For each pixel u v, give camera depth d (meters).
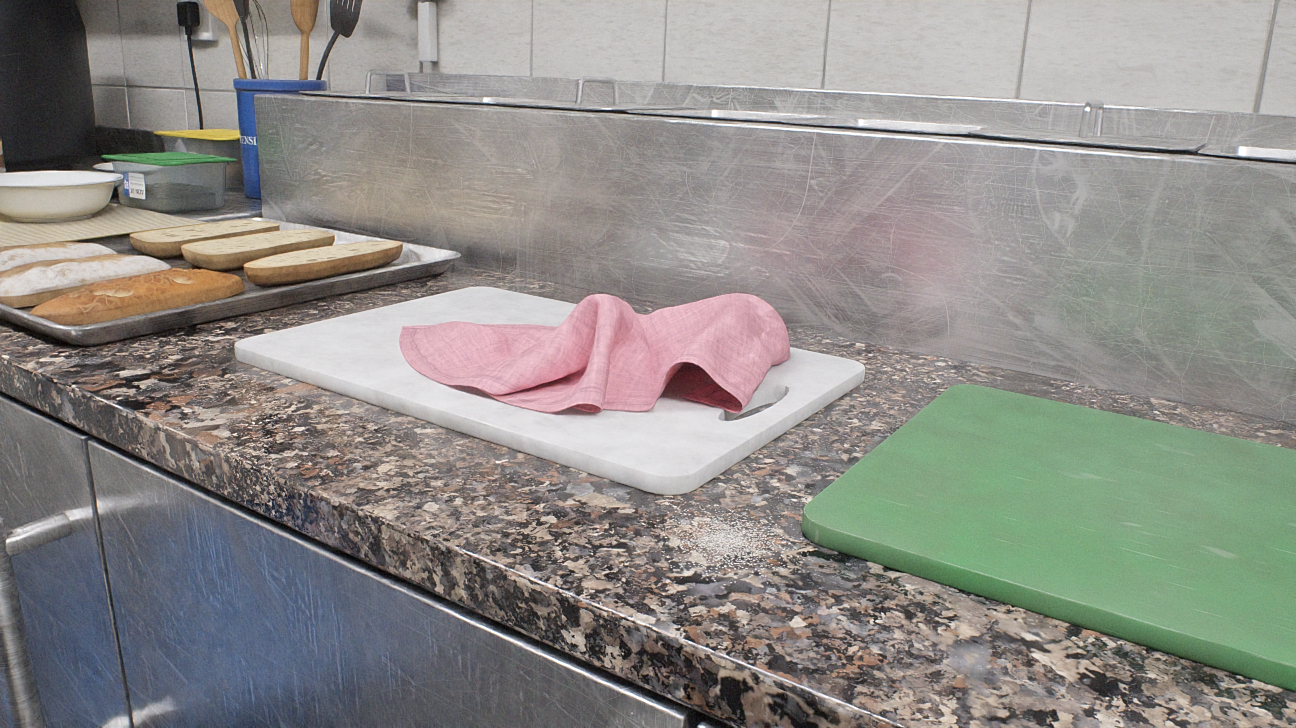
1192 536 0.422
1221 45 0.791
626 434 0.520
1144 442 0.536
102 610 0.645
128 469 0.572
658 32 1.095
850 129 0.770
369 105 1.033
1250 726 0.310
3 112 1.404
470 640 0.421
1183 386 0.645
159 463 0.547
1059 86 0.871
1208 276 0.621
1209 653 0.341
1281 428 0.600
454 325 0.652
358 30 1.369
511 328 0.719
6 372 0.646
